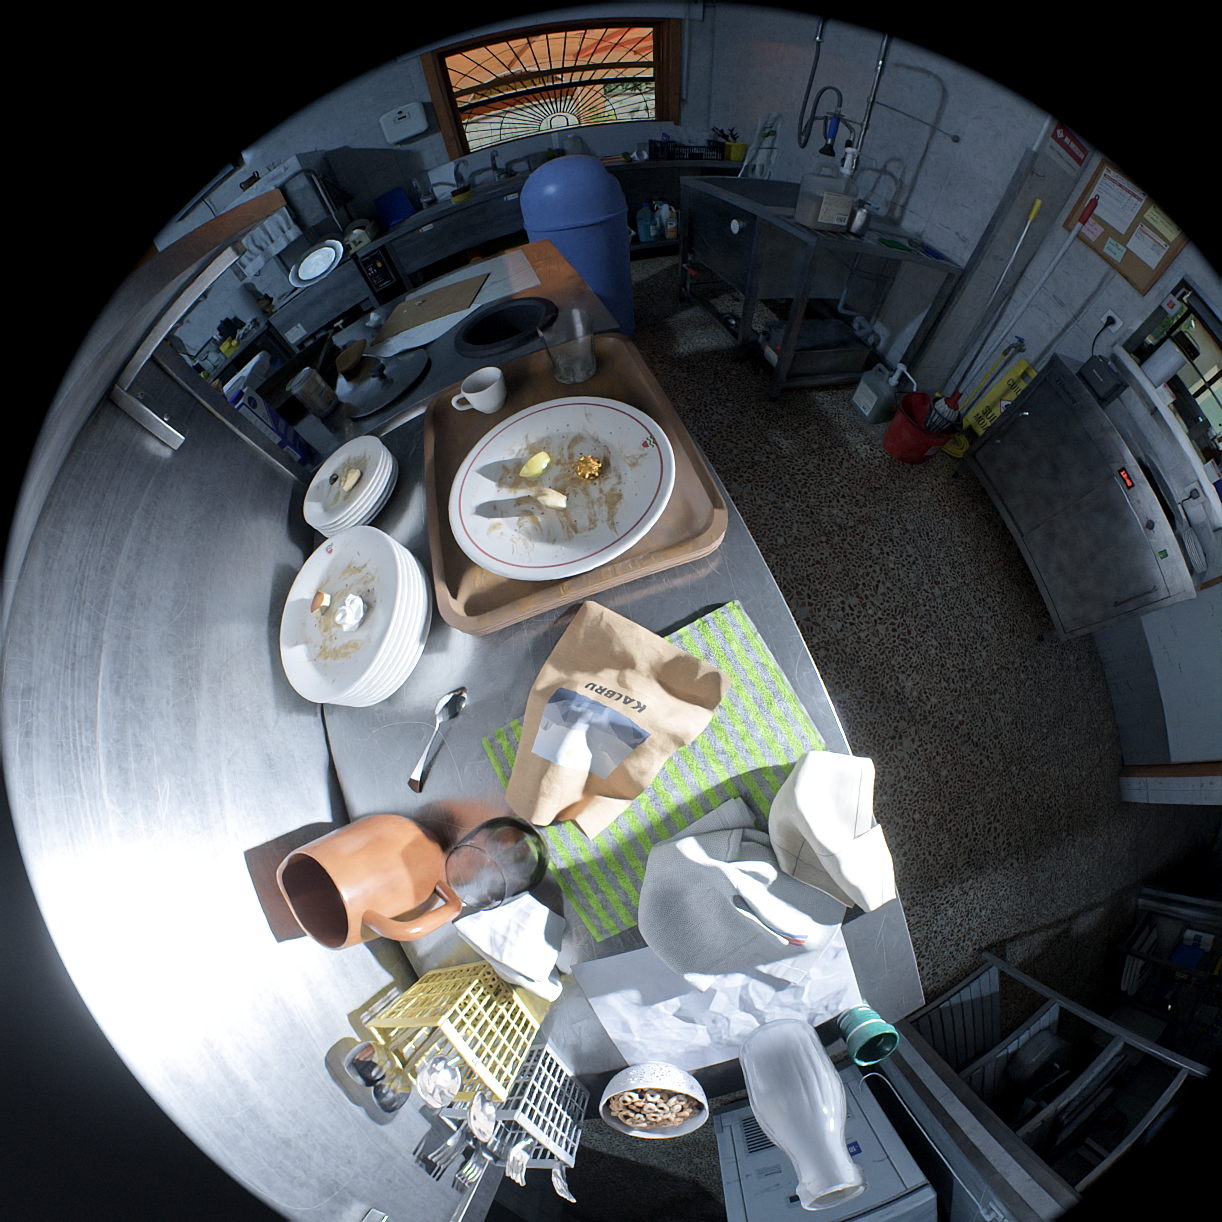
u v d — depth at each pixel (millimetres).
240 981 113
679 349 1570
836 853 327
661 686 387
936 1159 355
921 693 1268
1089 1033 806
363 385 478
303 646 324
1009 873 1129
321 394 435
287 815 272
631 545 373
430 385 483
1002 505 1224
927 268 873
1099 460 684
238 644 264
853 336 1301
